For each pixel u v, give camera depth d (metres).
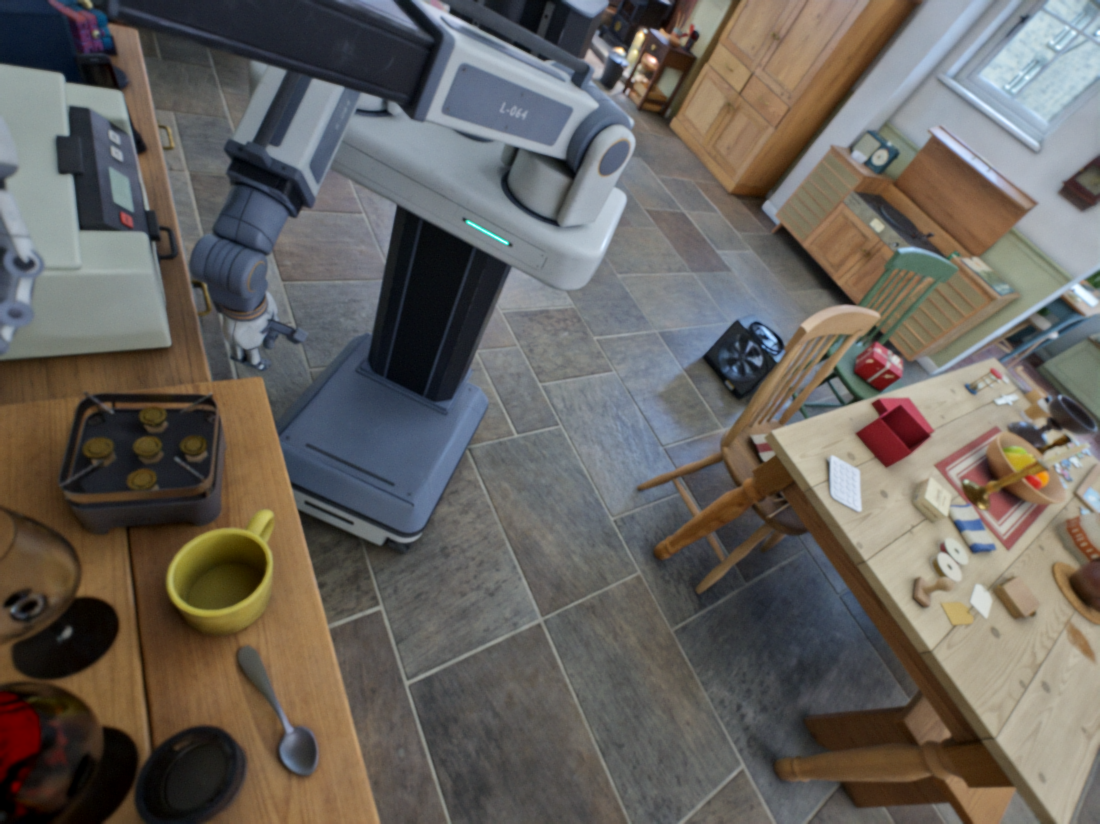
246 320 0.716
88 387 0.679
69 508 0.514
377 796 1.168
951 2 3.152
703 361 2.689
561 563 1.689
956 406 1.814
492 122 0.597
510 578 1.590
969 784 1.114
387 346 1.398
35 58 0.815
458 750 1.279
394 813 1.163
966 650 1.113
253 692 0.488
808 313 3.525
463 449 1.559
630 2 4.946
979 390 1.928
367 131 0.752
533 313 2.367
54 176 0.651
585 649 1.555
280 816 0.447
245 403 0.649
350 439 1.364
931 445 1.578
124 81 1.025
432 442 1.458
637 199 3.494
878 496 1.313
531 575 1.623
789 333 3.248
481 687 1.382
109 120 0.768
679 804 1.409
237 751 0.382
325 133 0.661
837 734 1.611
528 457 1.884
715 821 1.420
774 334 2.527
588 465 1.974
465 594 1.507
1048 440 1.966
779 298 3.481
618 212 0.923
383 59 0.472
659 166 3.987
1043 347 5.003
